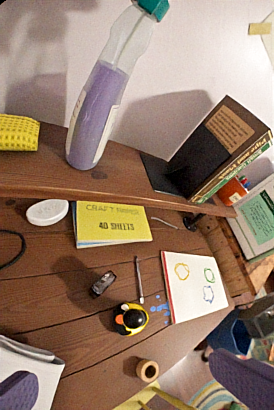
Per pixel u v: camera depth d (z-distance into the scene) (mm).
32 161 116
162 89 193
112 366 206
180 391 802
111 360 212
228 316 1120
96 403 154
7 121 87
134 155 254
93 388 166
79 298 236
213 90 216
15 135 91
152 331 293
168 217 539
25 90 107
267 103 264
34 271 202
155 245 431
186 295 400
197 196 285
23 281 182
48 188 120
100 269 292
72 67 114
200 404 807
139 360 241
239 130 201
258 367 50
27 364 99
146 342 271
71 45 90
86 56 110
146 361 234
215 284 511
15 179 97
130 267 343
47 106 142
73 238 282
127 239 349
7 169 94
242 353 916
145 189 223
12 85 92
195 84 198
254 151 206
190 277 447
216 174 241
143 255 385
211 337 1035
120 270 322
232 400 970
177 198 273
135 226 385
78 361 178
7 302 151
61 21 62
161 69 161
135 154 258
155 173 264
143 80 170
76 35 82
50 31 65
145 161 264
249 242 602
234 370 56
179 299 378
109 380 189
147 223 420
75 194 146
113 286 293
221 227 671
